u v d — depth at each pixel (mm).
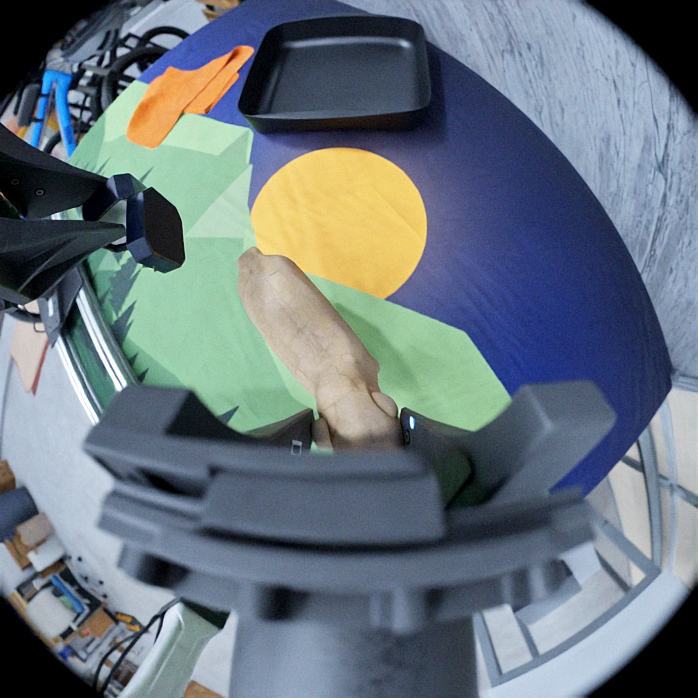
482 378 336
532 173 301
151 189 115
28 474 1507
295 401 361
